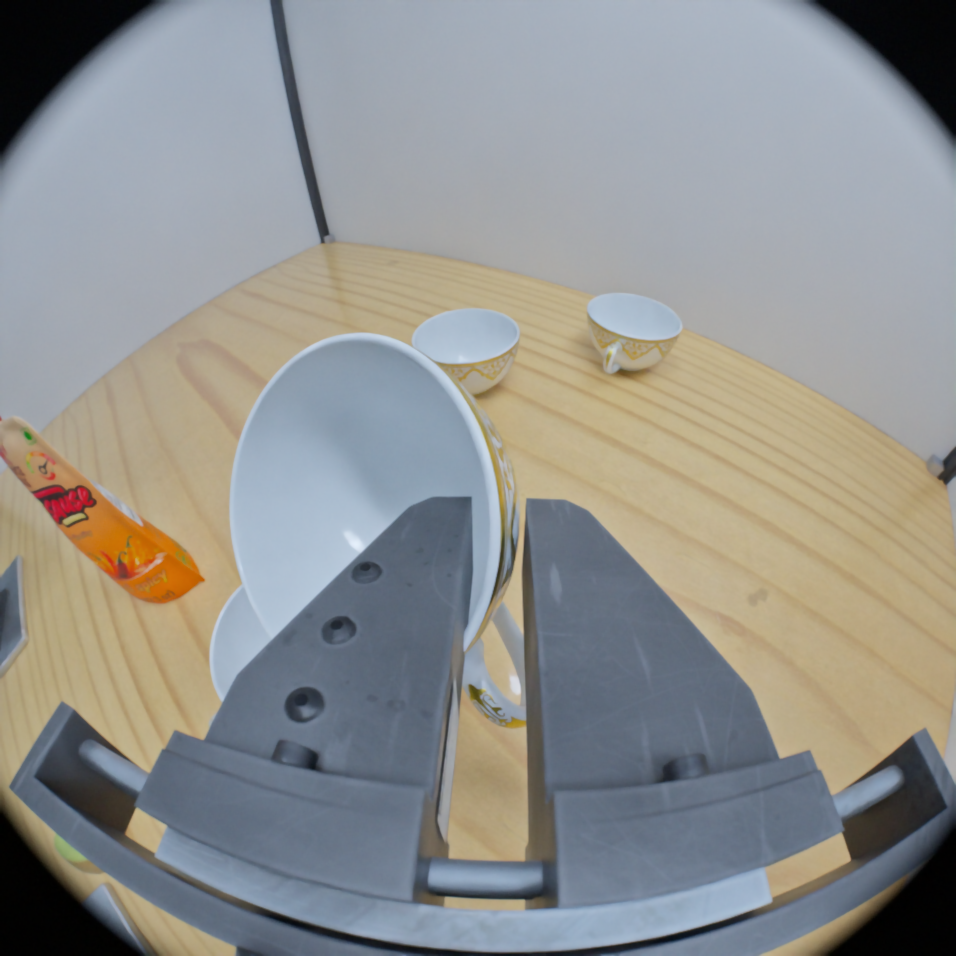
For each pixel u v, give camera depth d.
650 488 0.302
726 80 0.211
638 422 0.349
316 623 0.062
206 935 0.098
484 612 0.080
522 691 0.103
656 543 0.271
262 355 0.474
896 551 0.237
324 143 0.584
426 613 0.065
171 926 0.095
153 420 0.412
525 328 0.459
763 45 0.158
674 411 0.357
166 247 0.524
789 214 0.273
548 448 0.334
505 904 0.134
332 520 0.149
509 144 0.414
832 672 0.191
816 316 0.321
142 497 0.328
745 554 0.258
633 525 0.282
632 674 0.053
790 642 0.211
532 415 0.360
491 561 0.079
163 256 0.529
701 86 0.232
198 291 0.629
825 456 0.311
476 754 0.193
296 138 0.586
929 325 0.221
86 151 0.288
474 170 0.475
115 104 0.273
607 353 0.339
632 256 0.435
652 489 0.301
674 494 0.297
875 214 0.204
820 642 0.206
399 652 0.058
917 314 0.227
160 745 0.182
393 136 0.498
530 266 0.546
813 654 0.202
